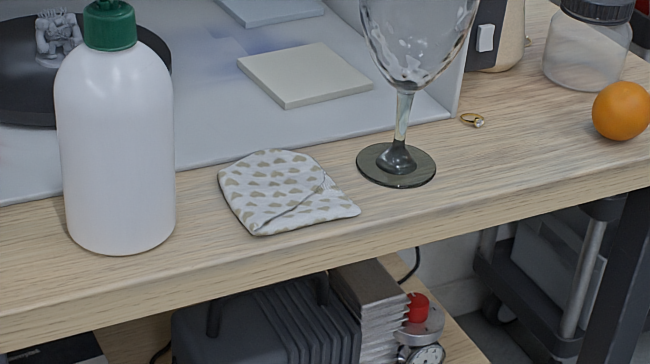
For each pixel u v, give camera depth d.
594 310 0.992
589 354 1.015
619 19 0.833
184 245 0.637
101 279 0.601
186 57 0.857
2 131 0.730
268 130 0.759
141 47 0.577
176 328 0.960
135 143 0.574
